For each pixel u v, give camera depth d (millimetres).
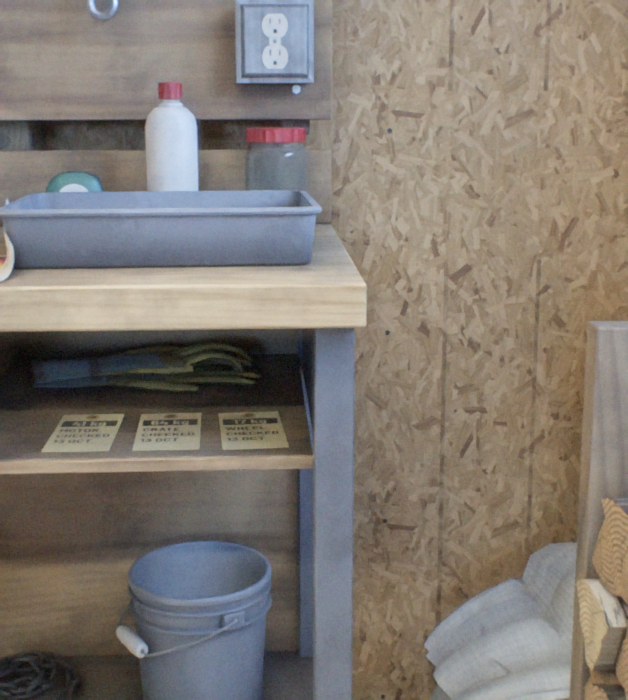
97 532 1640
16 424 1249
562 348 1789
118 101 1531
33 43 1511
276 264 1168
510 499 1836
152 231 1146
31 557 1643
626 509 1068
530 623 1509
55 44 1513
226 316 1058
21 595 1654
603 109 1717
